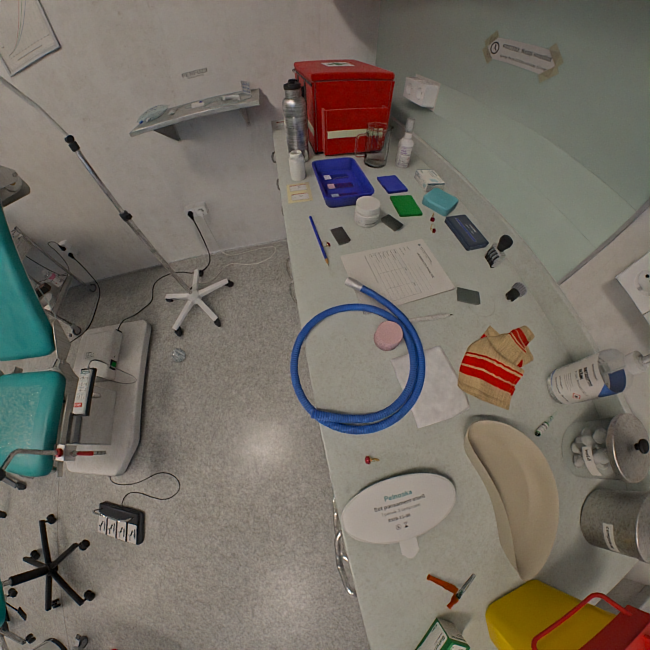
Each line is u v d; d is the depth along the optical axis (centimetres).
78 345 127.9
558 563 15.6
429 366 35.9
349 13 67.5
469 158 55.0
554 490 19.9
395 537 21.1
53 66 49.6
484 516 22.4
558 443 26.3
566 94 25.1
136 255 152.6
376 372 36.1
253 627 49.8
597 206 26.6
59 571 46.8
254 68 80.9
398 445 29.7
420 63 59.6
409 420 31.6
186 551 68.7
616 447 16.9
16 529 51.9
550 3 18.8
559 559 15.9
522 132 37.0
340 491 26.4
